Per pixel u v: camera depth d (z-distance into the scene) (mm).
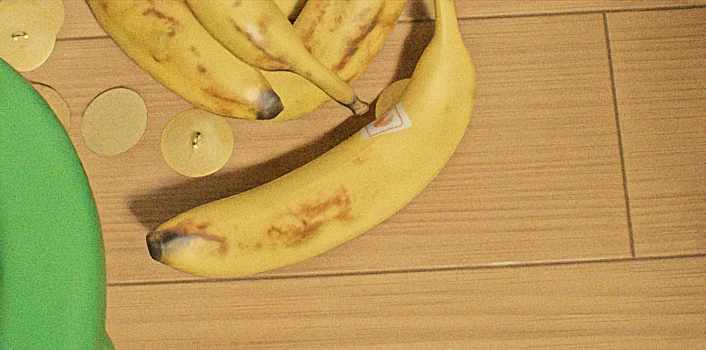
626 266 788
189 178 815
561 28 838
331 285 791
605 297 783
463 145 816
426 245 797
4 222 279
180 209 809
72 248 276
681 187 803
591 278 787
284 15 773
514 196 804
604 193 803
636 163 808
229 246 733
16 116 286
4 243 278
